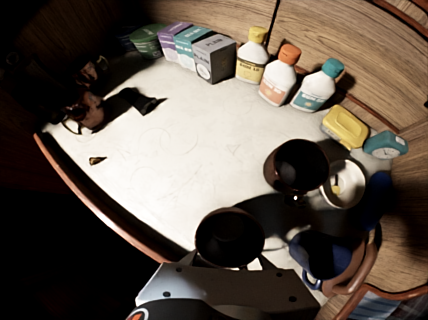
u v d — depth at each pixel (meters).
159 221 0.270
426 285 0.092
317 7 0.187
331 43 0.244
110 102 0.337
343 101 0.350
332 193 0.297
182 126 0.327
